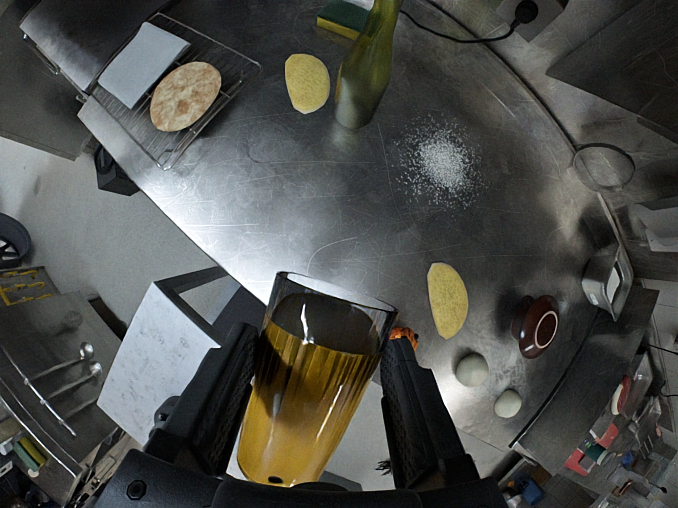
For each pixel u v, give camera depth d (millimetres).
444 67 414
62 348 704
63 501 377
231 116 390
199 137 387
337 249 414
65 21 337
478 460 1497
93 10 347
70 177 1147
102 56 368
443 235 426
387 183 415
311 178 406
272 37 385
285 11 382
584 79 160
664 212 229
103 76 315
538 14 193
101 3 349
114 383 406
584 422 347
